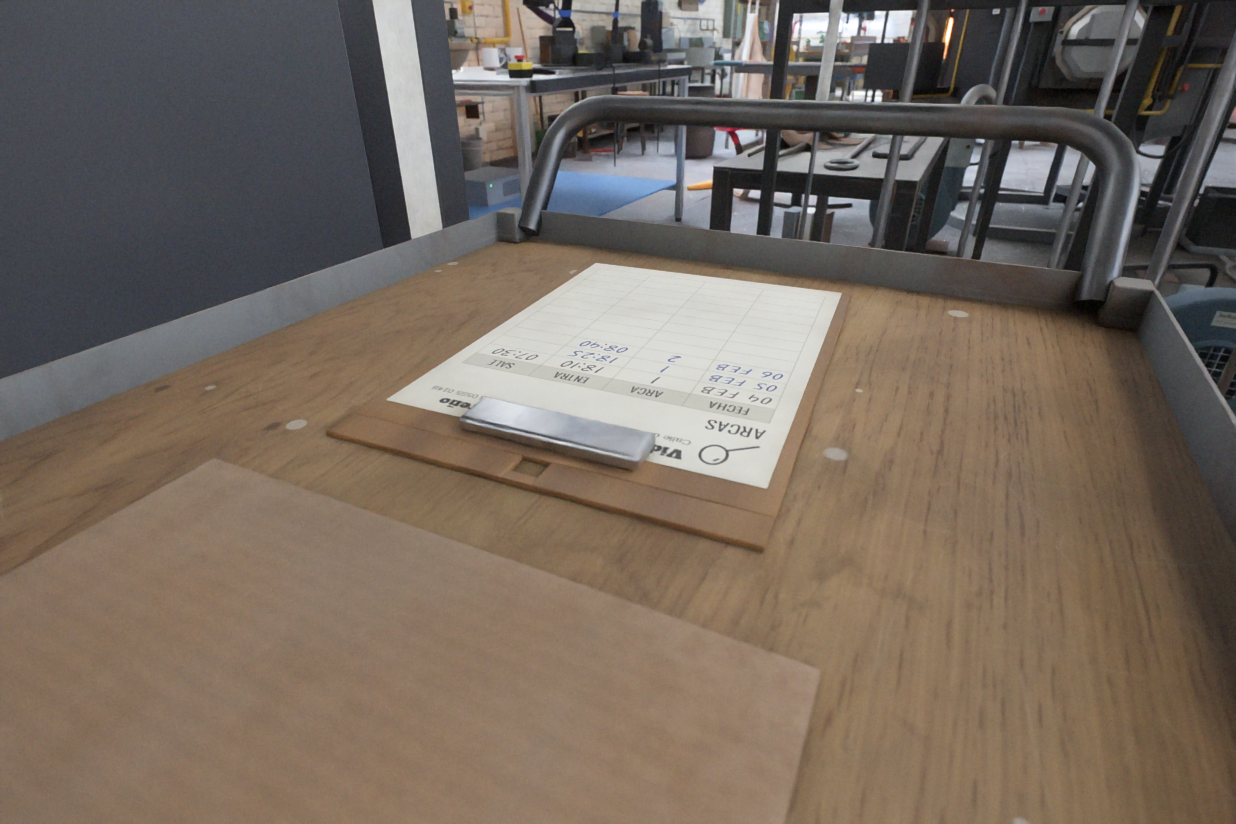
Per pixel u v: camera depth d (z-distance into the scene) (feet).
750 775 0.576
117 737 0.615
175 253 1.623
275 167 1.806
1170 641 0.717
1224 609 0.757
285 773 0.582
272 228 1.838
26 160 1.328
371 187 2.114
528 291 1.749
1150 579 0.800
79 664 0.690
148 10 1.458
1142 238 11.830
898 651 0.709
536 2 9.852
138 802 0.561
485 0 18.541
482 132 19.399
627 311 1.579
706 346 1.393
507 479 0.980
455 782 0.572
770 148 4.154
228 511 0.915
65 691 0.661
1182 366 1.164
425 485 0.984
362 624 0.732
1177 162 12.663
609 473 0.989
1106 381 1.261
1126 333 1.464
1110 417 1.141
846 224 12.925
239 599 0.768
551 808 0.552
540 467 1.023
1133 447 1.057
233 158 1.698
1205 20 9.571
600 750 0.597
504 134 20.599
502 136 20.509
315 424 1.145
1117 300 1.467
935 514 0.913
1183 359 1.167
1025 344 1.417
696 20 31.385
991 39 11.180
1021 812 0.560
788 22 3.800
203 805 0.558
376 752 0.598
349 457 1.052
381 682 0.664
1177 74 9.867
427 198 2.567
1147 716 0.639
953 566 0.823
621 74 9.695
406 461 1.041
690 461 1.012
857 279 1.781
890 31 45.971
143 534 0.875
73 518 0.922
